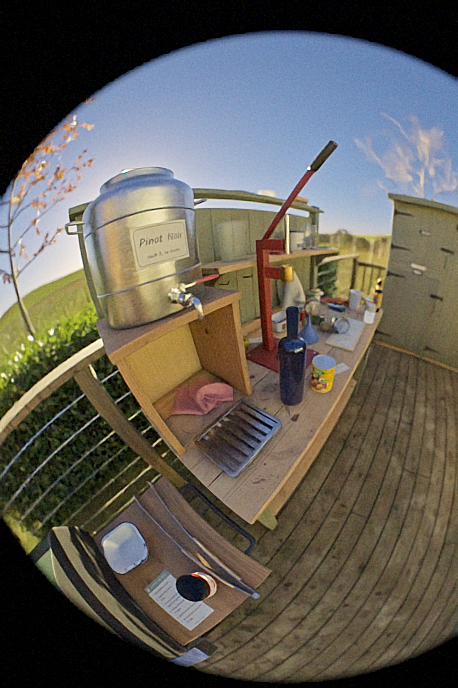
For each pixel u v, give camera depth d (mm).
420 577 420
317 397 605
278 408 570
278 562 666
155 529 276
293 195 423
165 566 201
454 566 373
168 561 215
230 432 491
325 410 561
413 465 1105
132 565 153
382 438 1337
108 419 499
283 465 421
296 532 824
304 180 382
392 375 1953
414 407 1565
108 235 181
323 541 767
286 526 857
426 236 1458
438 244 1422
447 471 991
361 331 954
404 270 1808
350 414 1558
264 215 770
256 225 760
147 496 344
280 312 1044
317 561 664
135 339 252
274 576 590
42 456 408
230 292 417
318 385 607
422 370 2005
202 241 583
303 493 1036
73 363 357
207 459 423
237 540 767
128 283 240
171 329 306
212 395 592
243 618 328
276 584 546
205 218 547
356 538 758
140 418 1092
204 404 558
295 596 489
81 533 144
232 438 458
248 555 271
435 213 1255
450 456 1087
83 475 725
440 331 1870
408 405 1590
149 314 287
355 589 477
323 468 1177
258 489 369
